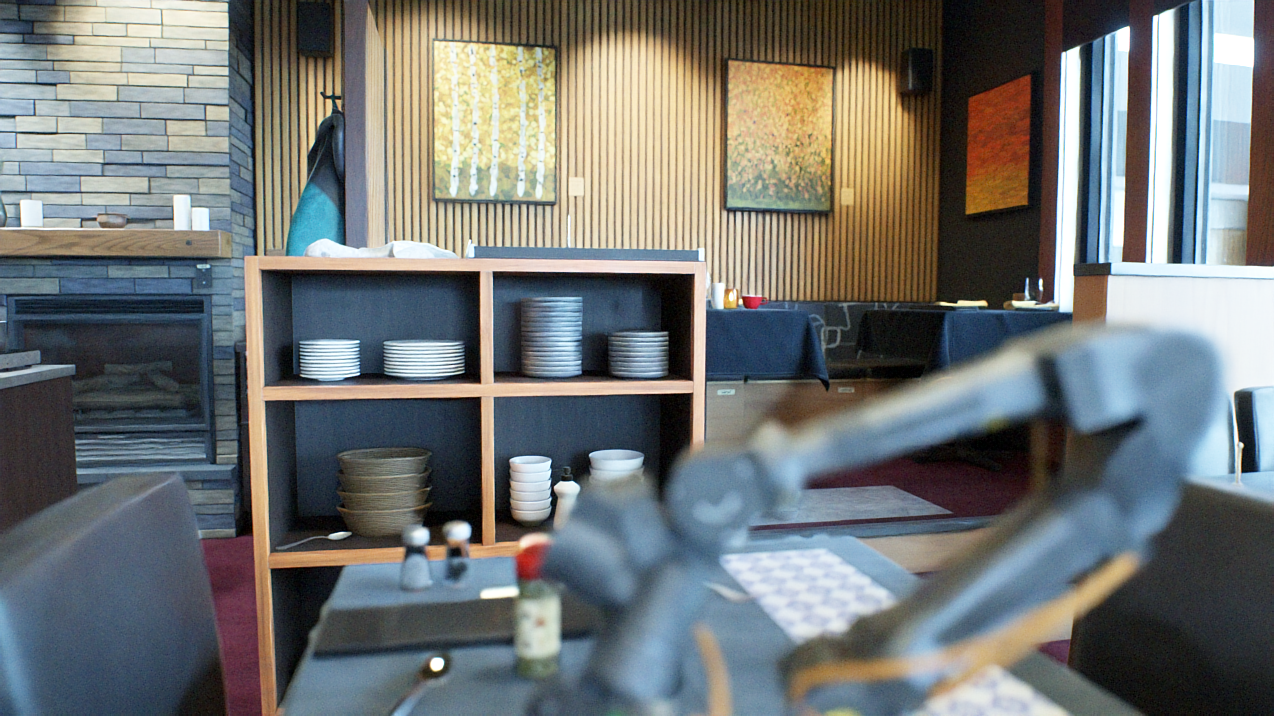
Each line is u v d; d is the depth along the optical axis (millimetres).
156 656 803
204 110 3703
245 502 3892
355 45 2264
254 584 3175
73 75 3573
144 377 4080
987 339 3579
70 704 629
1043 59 4045
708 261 4688
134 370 3710
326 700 773
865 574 1151
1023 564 474
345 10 2251
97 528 748
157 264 3719
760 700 784
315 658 859
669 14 4548
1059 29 3925
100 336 4021
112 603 731
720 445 512
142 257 3670
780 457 482
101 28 3583
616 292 2418
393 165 4302
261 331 1895
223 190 3749
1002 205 4332
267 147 4151
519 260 1991
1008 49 4313
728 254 4716
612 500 502
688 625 495
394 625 927
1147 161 3419
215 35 3692
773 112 4659
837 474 3687
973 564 492
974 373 478
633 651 479
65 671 631
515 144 4372
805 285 4835
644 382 2083
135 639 761
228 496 3775
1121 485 461
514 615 962
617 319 2425
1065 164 3961
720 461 481
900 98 4862
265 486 1914
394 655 877
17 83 3537
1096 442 484
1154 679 910
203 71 3692
